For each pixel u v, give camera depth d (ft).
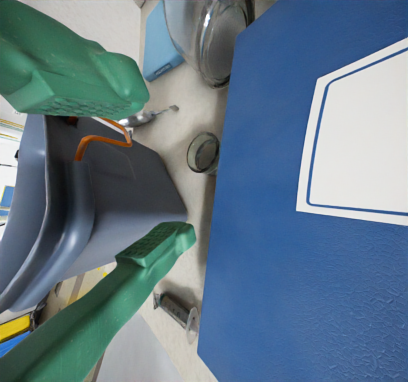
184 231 0.306
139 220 0.479
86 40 0.214
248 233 0.393
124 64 0.218
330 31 0.357
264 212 0.375
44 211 0.627
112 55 0.210
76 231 0.334
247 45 0.477
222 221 0.447
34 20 0.175
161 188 0.686
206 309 0.447
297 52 0.387
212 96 0.708
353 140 0.301
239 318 0.387
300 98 0.365
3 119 5.067
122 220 0.436
